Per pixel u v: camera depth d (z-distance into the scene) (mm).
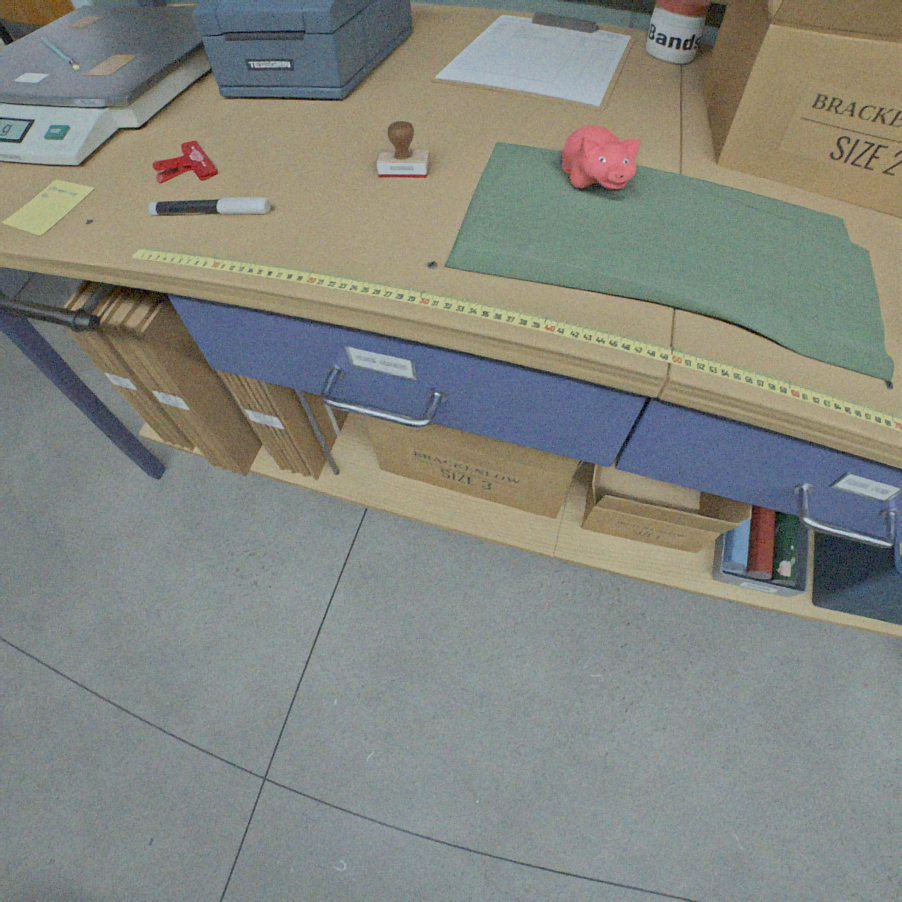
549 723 1064
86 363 1549
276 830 951
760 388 383
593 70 634
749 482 509
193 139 574
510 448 899
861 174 476
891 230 488
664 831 939
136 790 974
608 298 425
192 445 1183
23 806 946
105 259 469
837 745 997
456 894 893
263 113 594
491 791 997
